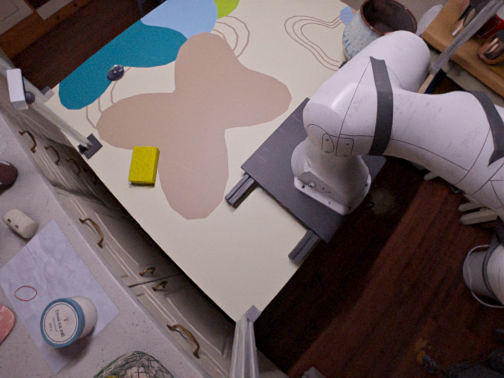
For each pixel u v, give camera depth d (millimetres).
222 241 664
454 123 267
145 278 788
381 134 309
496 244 299
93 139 745
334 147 338
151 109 791
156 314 637
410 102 290
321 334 1260
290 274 637
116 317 539
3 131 694
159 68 843
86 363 504
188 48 870
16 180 644
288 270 640
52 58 1866
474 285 1262
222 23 909
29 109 1151
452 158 274
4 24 1684
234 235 669
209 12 929
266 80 824
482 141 249
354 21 715
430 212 1467
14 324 526
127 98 805
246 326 500
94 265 576
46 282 558
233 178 719
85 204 864
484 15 632
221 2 948
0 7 1604
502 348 1102
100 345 517
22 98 447
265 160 697
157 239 665
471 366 1043
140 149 713
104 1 2072
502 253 263
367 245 1411
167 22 914
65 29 1969
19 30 1791
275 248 658
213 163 733
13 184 640
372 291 1327
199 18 919
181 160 736
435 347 1218
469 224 1437
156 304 690
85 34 1942
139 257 909
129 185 712
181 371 504
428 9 1206
